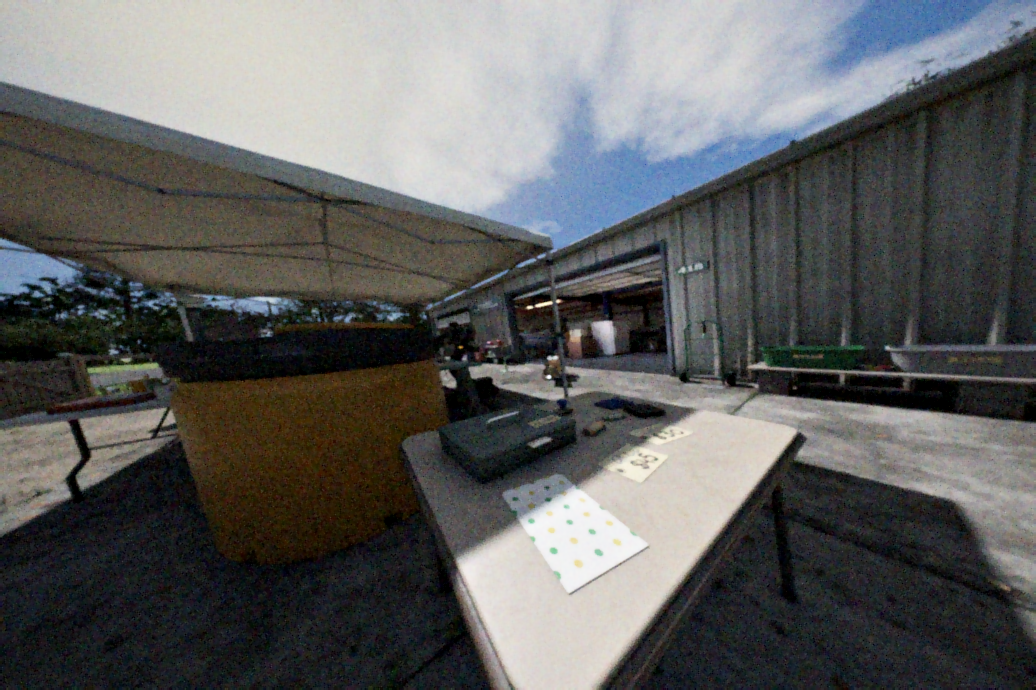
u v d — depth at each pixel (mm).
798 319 2370
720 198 2661
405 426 925
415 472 435
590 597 211
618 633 185
